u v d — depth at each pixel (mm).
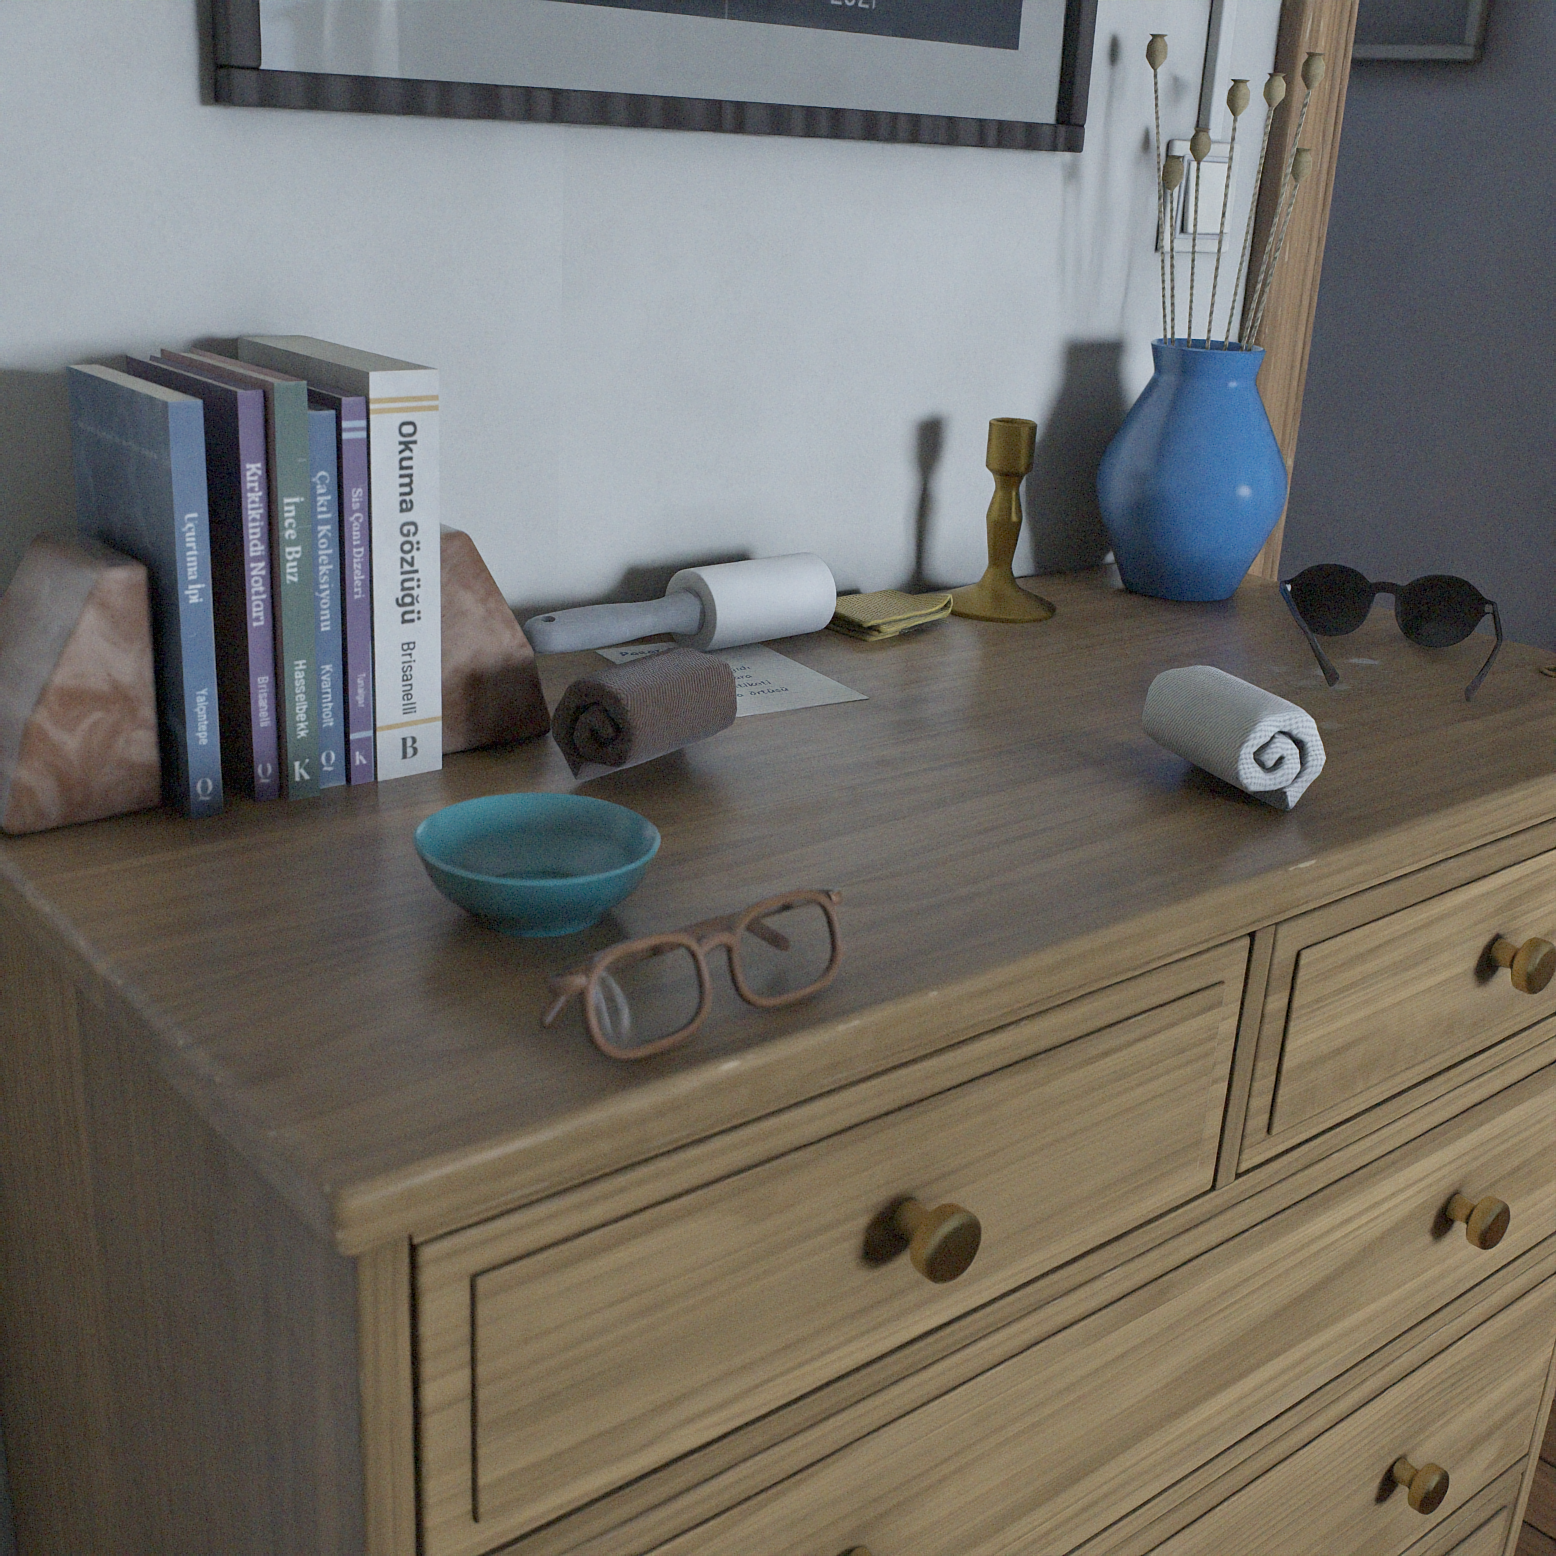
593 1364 652
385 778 879
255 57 875
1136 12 1282
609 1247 640
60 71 841
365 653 854
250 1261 649
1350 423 2599
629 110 1017
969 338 1270
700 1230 668
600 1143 601
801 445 1200
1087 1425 892
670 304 1100
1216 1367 962
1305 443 2663
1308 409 2649
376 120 947
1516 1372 1255
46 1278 883
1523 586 2439
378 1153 563
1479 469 2458
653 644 1133
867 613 1192
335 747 862
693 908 754
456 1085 605
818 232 1157
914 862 815
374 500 832
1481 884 996
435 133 970
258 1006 651
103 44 850
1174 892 798
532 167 1014
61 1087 800
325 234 948
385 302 981
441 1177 562
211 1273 685
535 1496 653
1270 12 1374
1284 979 894
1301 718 884
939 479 1292
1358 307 2556
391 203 966
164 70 871
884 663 1123
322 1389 616
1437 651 1226
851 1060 671
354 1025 641
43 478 891
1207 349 1271
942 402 1272
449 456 1034
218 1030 632
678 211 1084
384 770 878
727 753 944
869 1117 717
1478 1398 1223
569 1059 626
